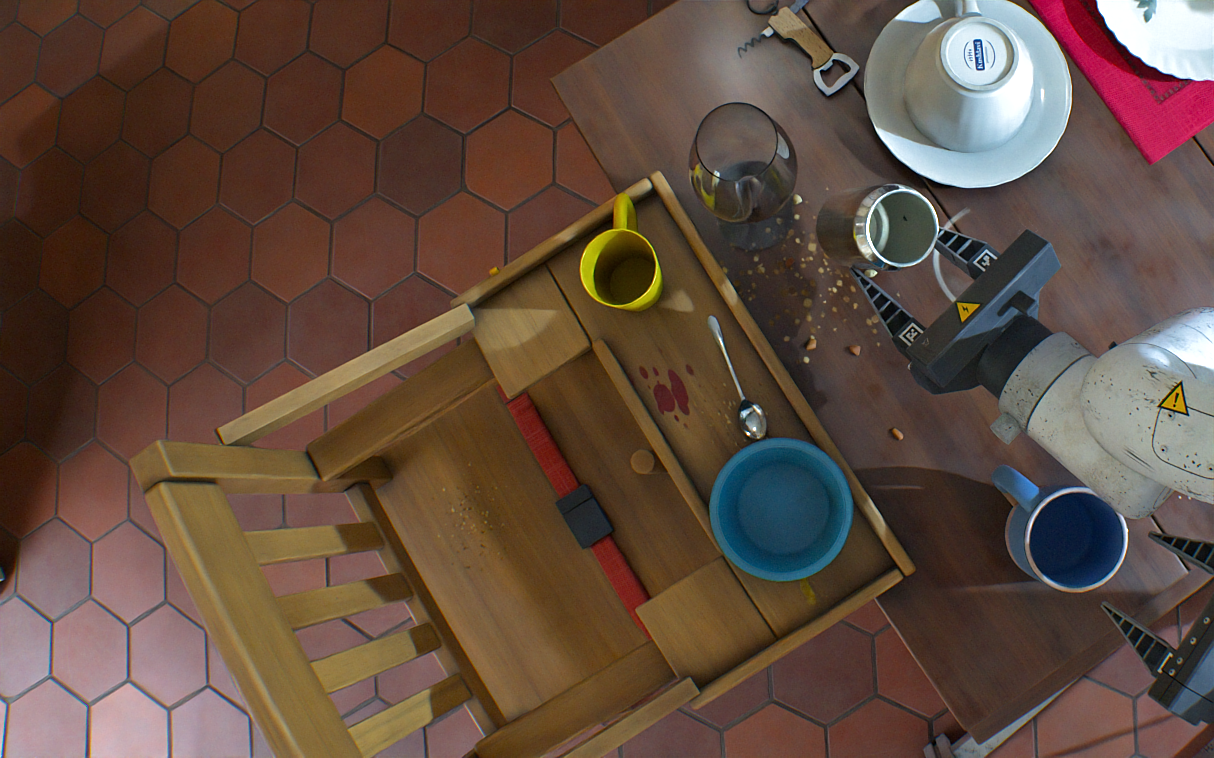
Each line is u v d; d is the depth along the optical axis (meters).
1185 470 0.588
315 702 0.651
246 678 0.604
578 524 1.026
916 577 0.866
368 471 0.988
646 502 1.045
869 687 1.532
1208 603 0.606
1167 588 0.865
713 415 0.881
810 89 0.970
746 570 0.810
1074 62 0.979
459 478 1.046
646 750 1.500
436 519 1.034
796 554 0.845
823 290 0.925
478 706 0.910
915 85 0.912
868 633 1.554
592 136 0.956
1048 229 0.942
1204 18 0.987
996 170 0.935
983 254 0.813
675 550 1.033
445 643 0.925
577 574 1.025
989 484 0.886
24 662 1.490
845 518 0.821
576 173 1.724
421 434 1.056
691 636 0.835
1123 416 0.612
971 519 0.878
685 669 0.828
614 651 1.006
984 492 0.884
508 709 0.988
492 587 1.019
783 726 1.514
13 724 1.464
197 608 0.615
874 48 0.957
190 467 0.673
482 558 1.026
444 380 0.896
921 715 1.523
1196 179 0.955
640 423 0.865
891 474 0.887
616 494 1.046
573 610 1.016
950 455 0.892
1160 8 0.989
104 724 1.470
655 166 0.950
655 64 0.974
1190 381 0.588
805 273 0.928
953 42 0.880
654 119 0.961
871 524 0.843
